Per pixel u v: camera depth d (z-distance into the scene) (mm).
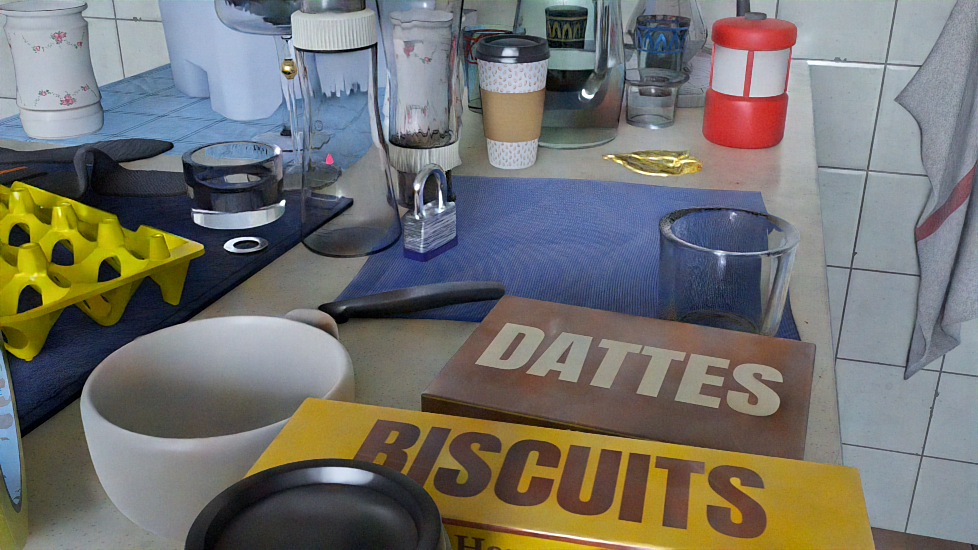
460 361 442
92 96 924
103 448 348
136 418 407
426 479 300
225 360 431
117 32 1593
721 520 282
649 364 441
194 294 591
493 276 628
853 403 1494
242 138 925
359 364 520
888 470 1522
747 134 901
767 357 448
